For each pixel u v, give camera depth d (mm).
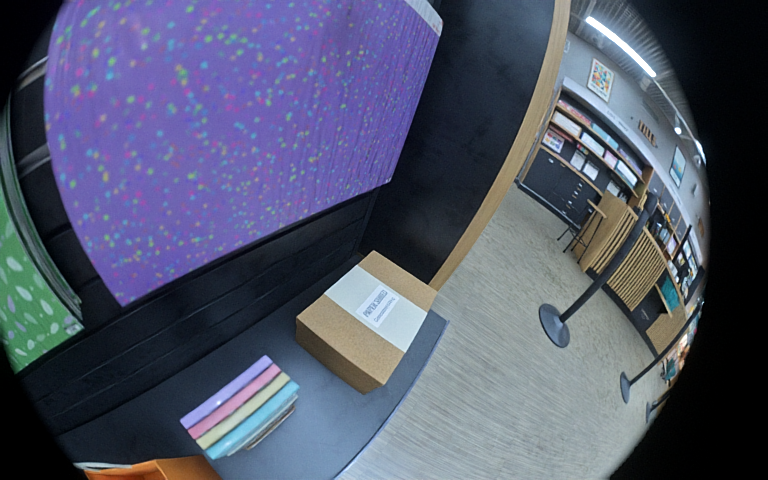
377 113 301
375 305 452
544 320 854
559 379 569
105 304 150
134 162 104
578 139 2153
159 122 106
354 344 373
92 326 134
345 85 222
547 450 288
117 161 92
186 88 107
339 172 316
